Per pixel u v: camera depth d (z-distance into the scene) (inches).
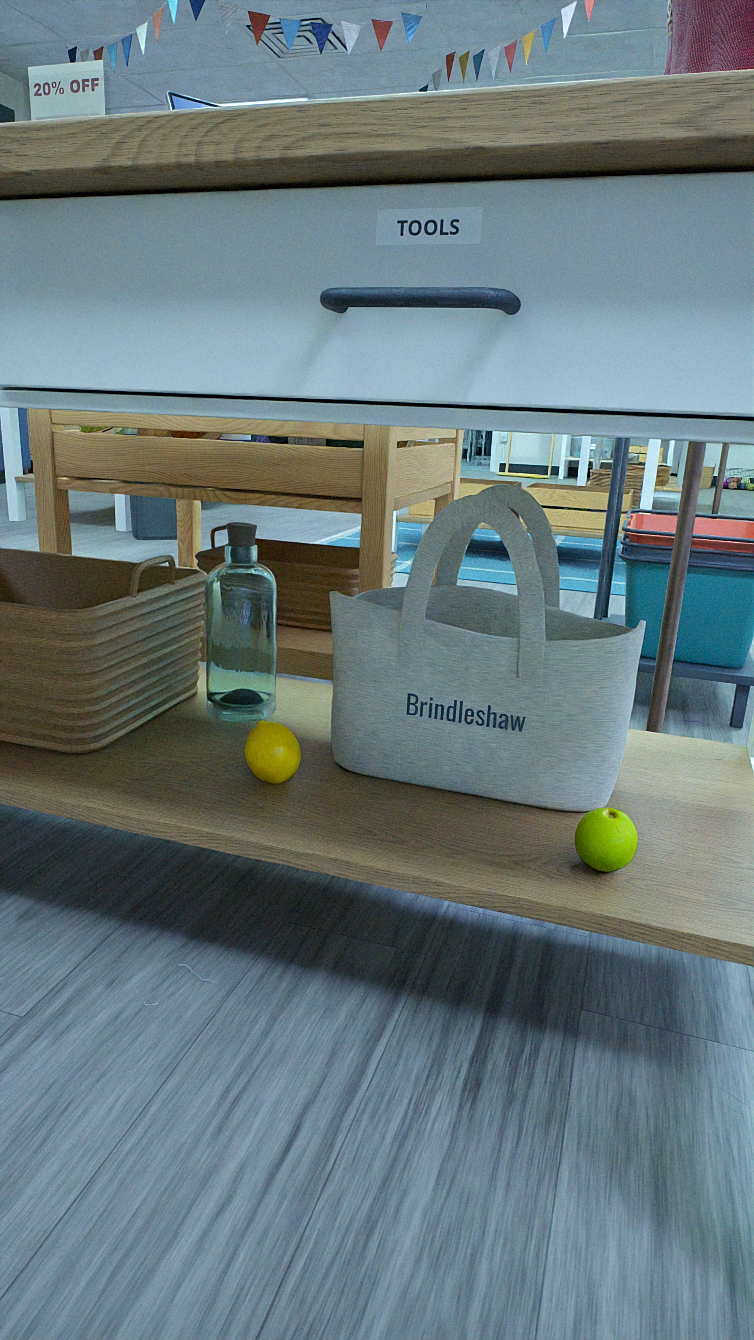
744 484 328.98
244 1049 32.34
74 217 20.61
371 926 40.42
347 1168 27.44
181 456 57.79
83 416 59.37
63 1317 22.58
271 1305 23.13
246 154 17.60
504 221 17.60
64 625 36.64
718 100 14.77
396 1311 23.12
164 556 41.57
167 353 20.80
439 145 16.38
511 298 17.09
